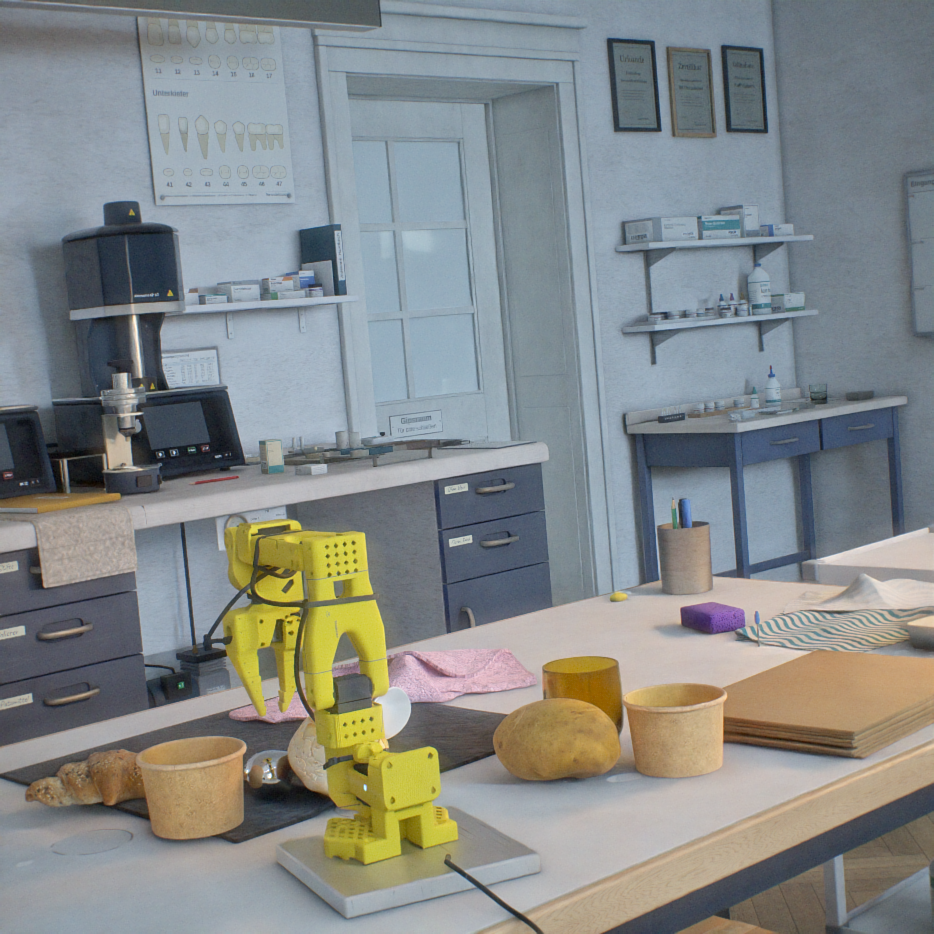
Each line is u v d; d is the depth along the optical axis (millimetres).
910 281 6367
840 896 2645
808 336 6771
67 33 4589
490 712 1812
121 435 3995
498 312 6196
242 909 1265
